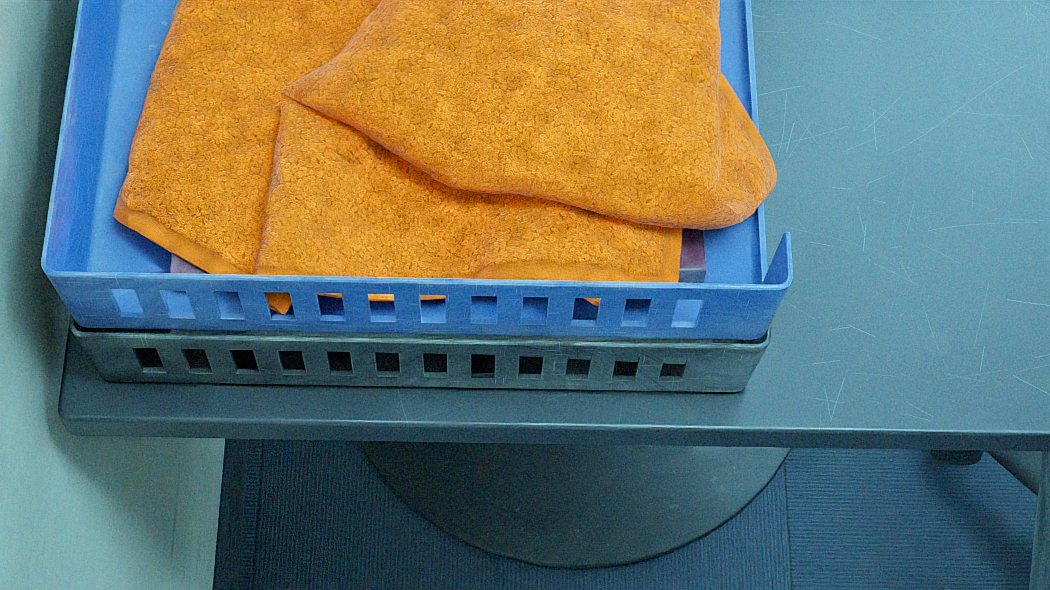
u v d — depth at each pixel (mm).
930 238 978
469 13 853
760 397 933
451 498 1673
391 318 855
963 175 997
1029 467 1617
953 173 997
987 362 945
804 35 1036
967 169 998
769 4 1045
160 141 879
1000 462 1638
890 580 1660
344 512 1675
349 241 854
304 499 1679
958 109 1016
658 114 834
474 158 839
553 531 1662
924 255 973
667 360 929
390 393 928
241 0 910
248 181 873
